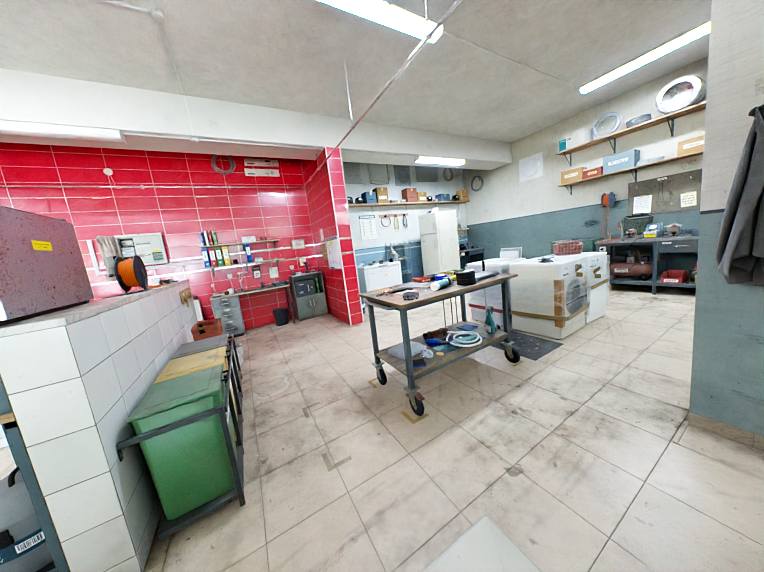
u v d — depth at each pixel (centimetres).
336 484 136.1
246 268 466.3
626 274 416.6
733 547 91.9
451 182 706.0
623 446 137.4
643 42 299.8
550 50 293.5
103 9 188.5
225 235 446.7
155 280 399.8
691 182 372.9
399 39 250.5
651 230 383.8
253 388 249.8
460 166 575.9
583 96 412.6
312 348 336.1
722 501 106.4
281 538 113.2
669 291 387.2
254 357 329.9
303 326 444.8
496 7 228.2
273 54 249.6
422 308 465.3
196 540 116.8
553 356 239.7
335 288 450.7
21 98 233.6
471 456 142.9
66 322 90.4
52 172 342.9
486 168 623.3
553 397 183.1
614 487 117.2
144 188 390.0
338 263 411.1
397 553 102.5
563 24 257.4
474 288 209.0
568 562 93.4
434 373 235.8
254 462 157.9
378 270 529.0
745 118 113.5
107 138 266.8
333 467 146.9
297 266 511.7
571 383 196.4
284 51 247.6
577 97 413.4
